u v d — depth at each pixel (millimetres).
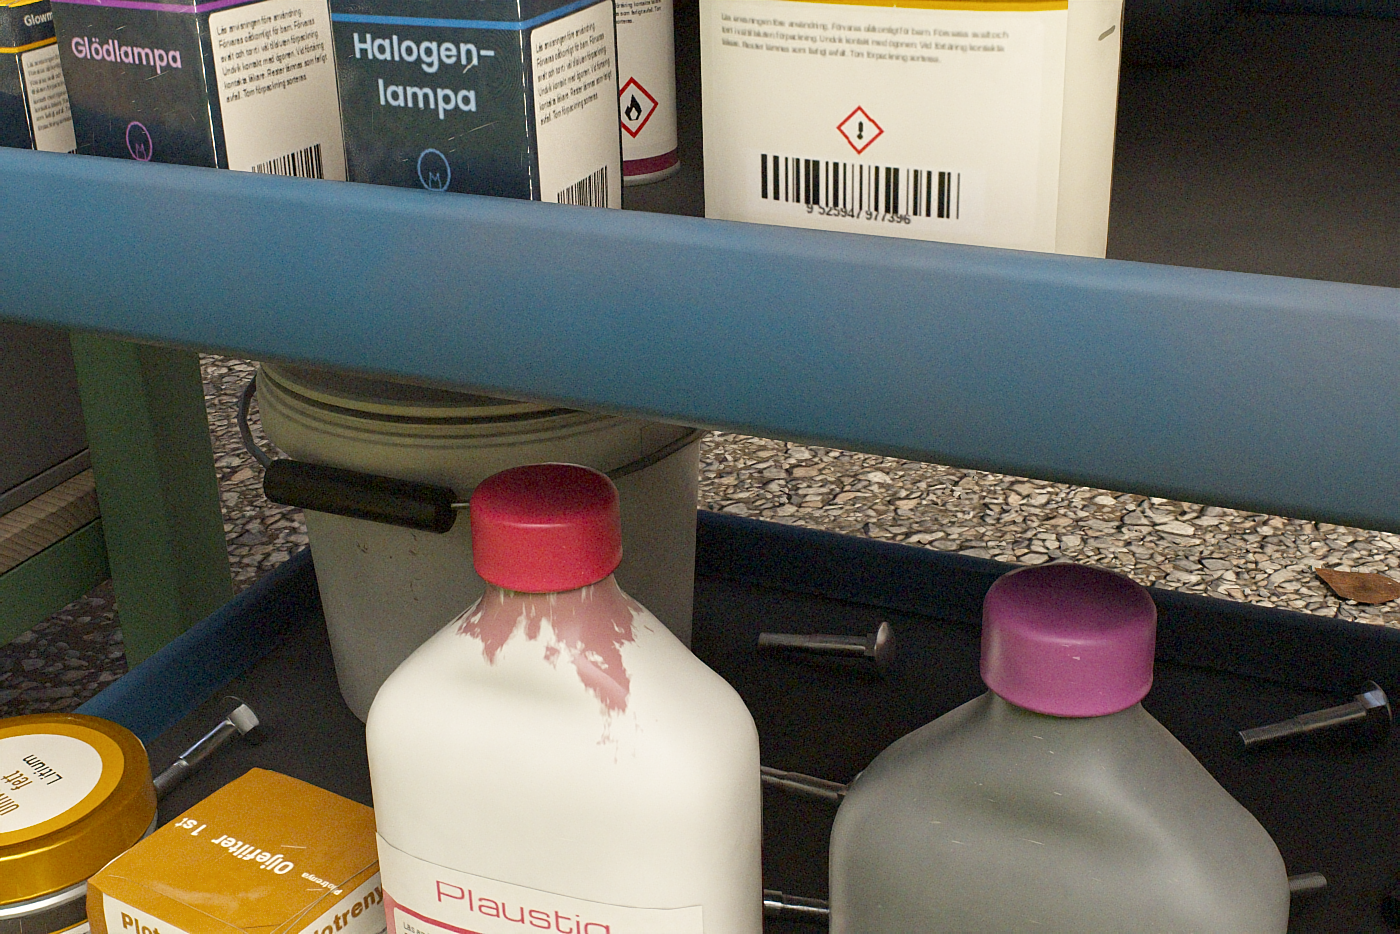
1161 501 1375
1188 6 613
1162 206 472
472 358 393
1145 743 419
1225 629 822
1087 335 332
